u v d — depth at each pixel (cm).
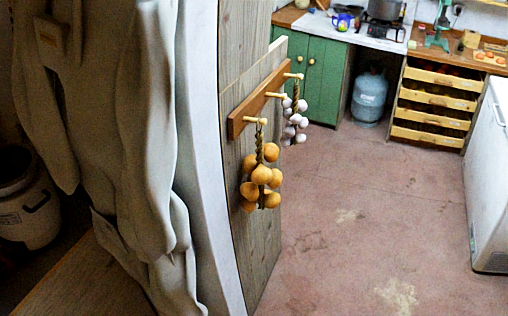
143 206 49.1
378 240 174.1
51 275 46.8
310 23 247.9
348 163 232.8
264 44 98.0
